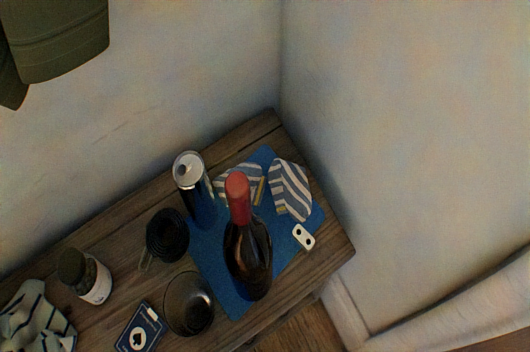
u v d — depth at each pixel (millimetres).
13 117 393
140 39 458
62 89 424
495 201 283
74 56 308
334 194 678
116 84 484
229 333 525
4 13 223
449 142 322
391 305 598
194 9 481
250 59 632
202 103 637
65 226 616
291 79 668
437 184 364
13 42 245
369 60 405
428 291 457
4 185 450
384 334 632
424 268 449
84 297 484
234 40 574
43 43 267
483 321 336
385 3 336
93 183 592
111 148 565
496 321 313
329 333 964
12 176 452
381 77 395
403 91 366
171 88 562
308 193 632
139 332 504
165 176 660
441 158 343
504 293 280
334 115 553
